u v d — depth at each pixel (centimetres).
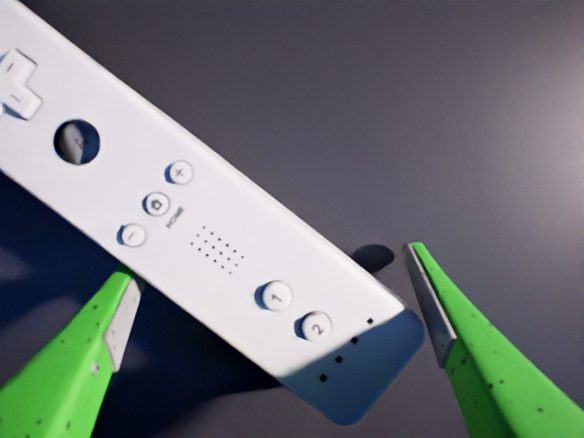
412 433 14.0
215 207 10.6
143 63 13.1
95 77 10.3
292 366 10.9
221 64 13.0
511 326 13.7
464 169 13.3
